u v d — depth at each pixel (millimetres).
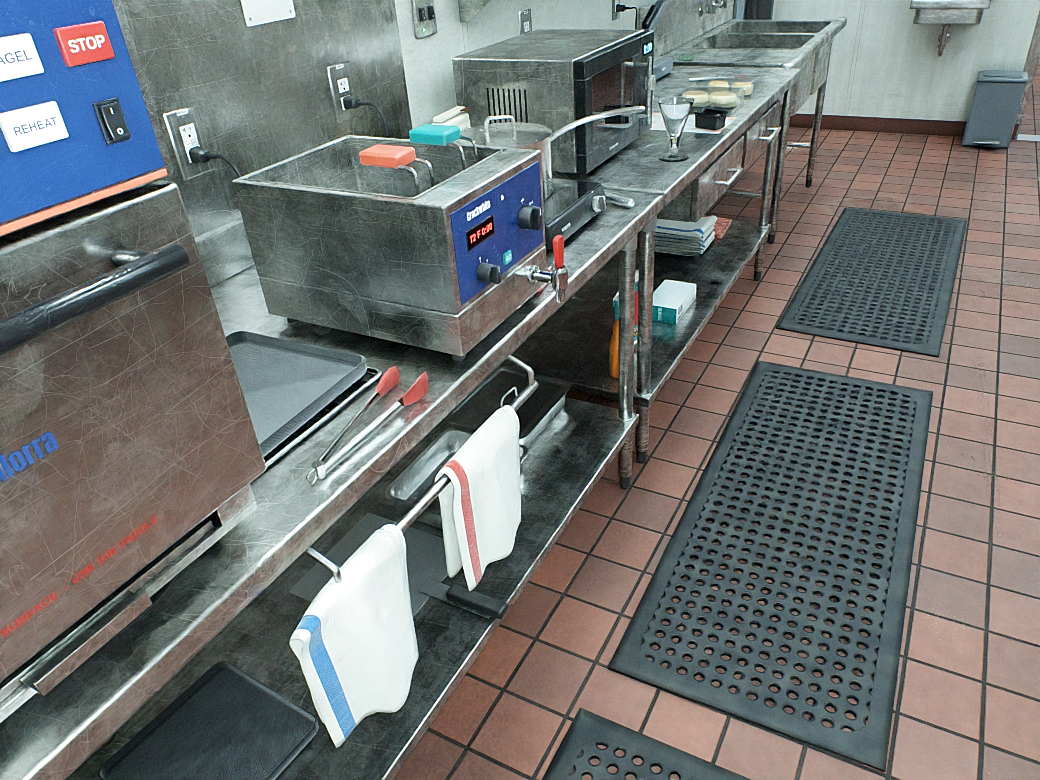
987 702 1645
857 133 5418
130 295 657
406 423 1089
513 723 1677
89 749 715
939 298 3206
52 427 621
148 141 641
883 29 5091
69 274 606
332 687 984
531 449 2085
